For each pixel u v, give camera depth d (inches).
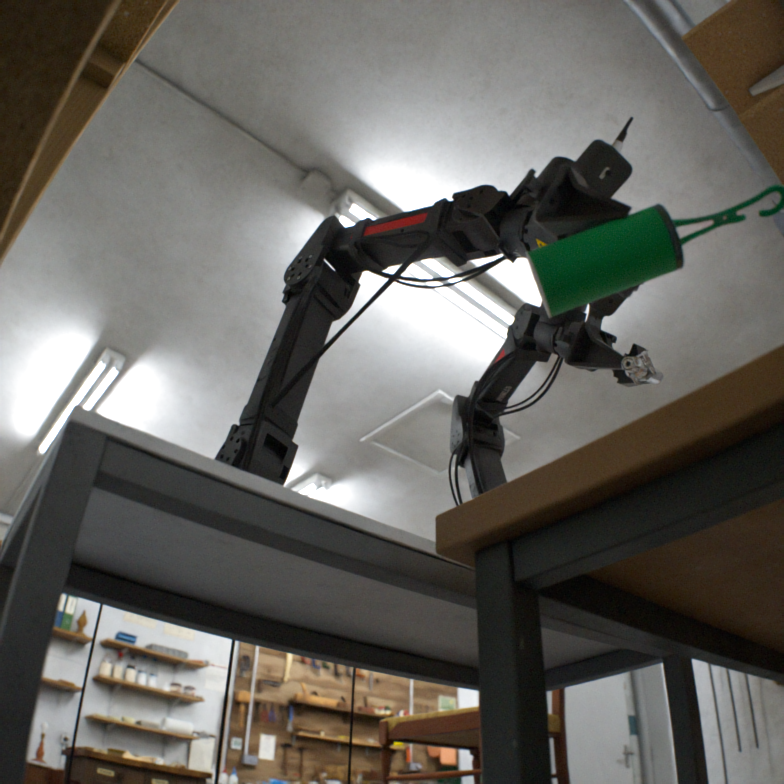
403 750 249.65
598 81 78.33
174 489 19.70
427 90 80.49
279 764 211.82
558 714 71.50
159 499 19.58
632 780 146.13
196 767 191.95
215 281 108.37
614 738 149.26
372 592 29.11
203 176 91.37
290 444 29.84
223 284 108.93
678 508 17.36
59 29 10.82
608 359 32.41
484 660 20.03
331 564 23.30
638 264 19.77
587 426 141.14
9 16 10.42
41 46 11.06
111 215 96.78
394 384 130.38
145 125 84.23
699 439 16.75
